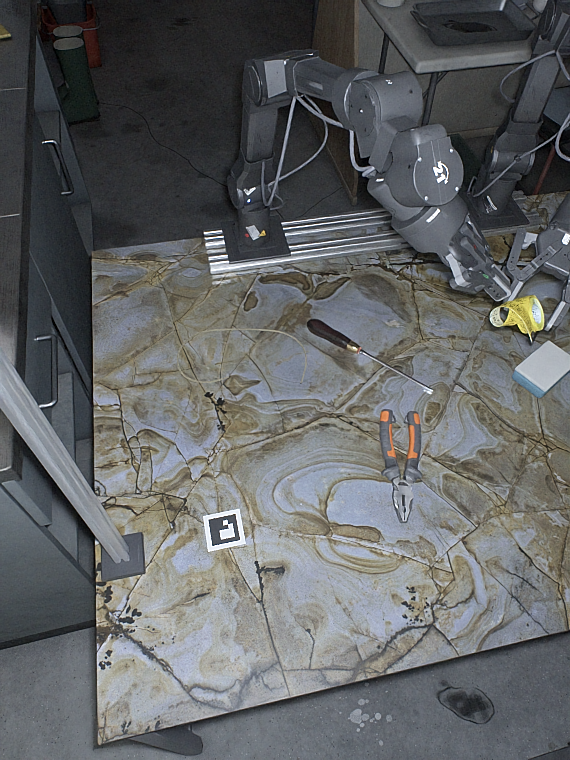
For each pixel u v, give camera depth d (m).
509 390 1.000
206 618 0.769
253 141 0.932
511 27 1.988
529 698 1.424
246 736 1.366
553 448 0.933
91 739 1.357
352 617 0.773
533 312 0.747
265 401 0.977
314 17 2.755
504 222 1.214
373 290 1.138
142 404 0.969
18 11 1.638
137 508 0.859
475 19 2.021
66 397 1.401
